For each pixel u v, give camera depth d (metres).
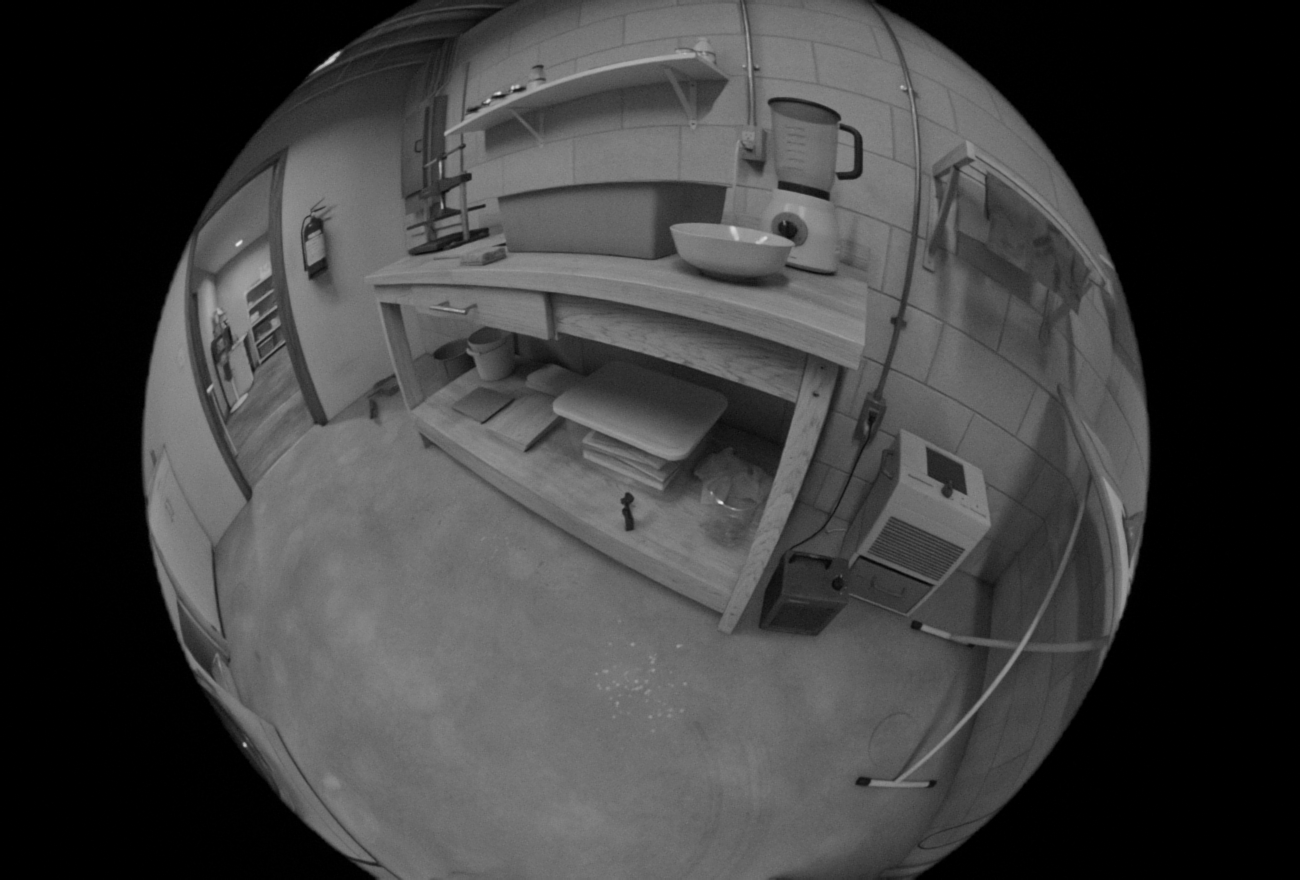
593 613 0.999
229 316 2.068
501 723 0.709
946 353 0.718
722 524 0.975
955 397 0.759
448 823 0.391
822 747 0.632
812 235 0.537
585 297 0.563
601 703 0.789
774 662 0.866
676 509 1.015
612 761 0.657
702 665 0.877
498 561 1.115
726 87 0.574
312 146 0.568
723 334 0.478
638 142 0.826
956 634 0.789
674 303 0.455
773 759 0.633
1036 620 0.307
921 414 0.862
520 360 1.657
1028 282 0.398
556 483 1.082
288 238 0.885
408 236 1.687
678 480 1.095
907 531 0.749
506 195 0.590
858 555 0.893
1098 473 0.157
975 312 0.591
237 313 2.260
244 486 1.089
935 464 0.751
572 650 0.907
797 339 0.394
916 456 0.766
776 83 0.497
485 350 1.409
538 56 0.638
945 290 0.625
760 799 0.537
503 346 1.443
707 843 0.438
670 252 0.602
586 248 0.615
